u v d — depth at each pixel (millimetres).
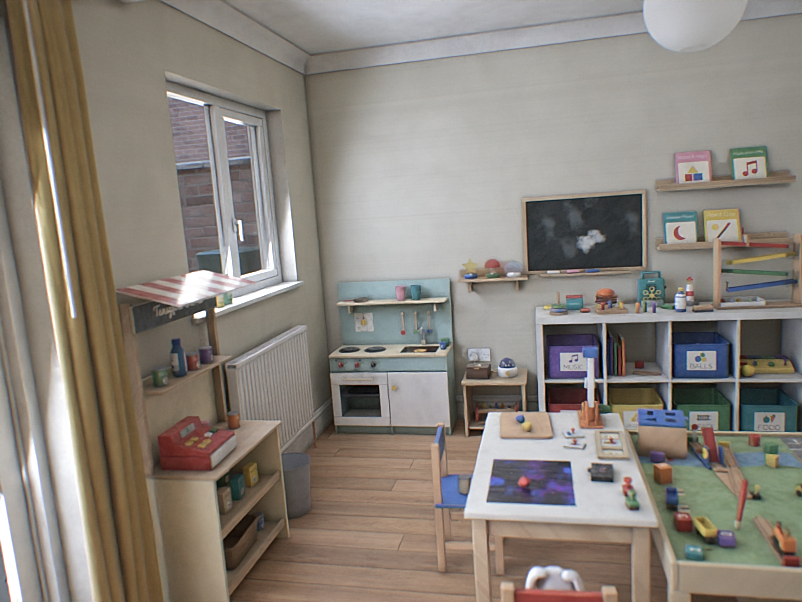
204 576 2299
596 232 3852
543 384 3677
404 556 2631
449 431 3952
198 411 2666
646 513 1782
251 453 2810
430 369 3912
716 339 3696
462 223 4040
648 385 3947
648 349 3911
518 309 4051
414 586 2420
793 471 2188
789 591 1621
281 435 3363
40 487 2000
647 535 1771
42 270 1913
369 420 4046
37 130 1737
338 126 4116
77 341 1847
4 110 1849
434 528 2841
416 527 2861
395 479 3378
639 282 3751
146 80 2448
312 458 3747
